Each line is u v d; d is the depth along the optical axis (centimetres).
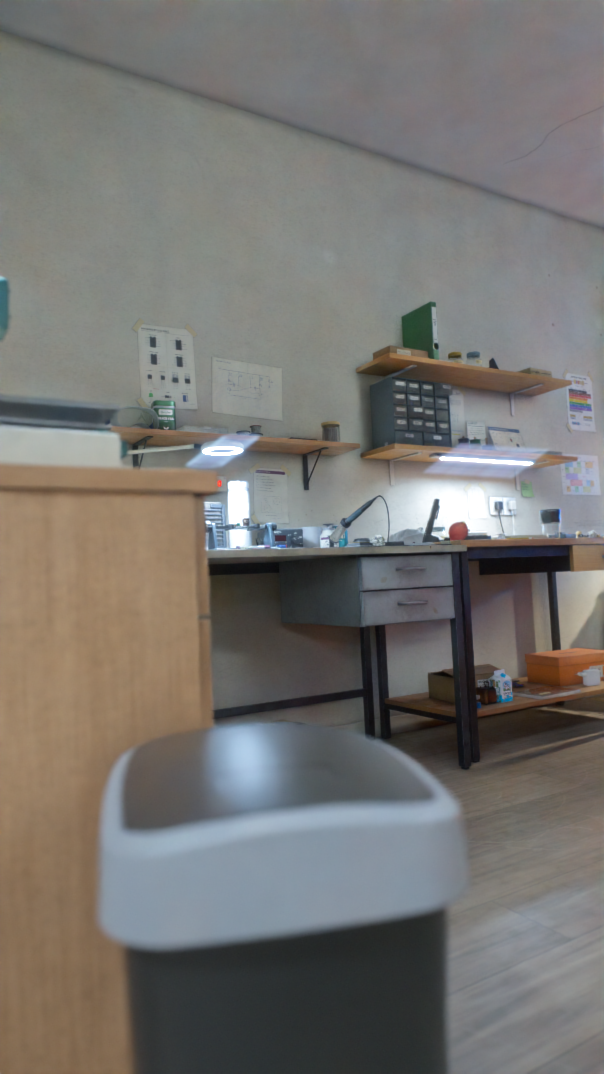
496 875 154.1
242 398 273.6
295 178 294.5
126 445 100.9
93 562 77.2
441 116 293.7
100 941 74.5
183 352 262.7
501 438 329.3
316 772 53.3
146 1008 44.2
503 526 339.8
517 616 339.9
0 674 71.6
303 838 44.1
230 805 47.3
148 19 236.4
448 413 304.0
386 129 300.6
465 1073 93.7
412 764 59.1
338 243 303.1
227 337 272.6
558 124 302.6
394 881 45.0
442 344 329.1
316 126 296.4
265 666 269.7
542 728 293.6
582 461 372.9
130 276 254.7
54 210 242.7
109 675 77.1
